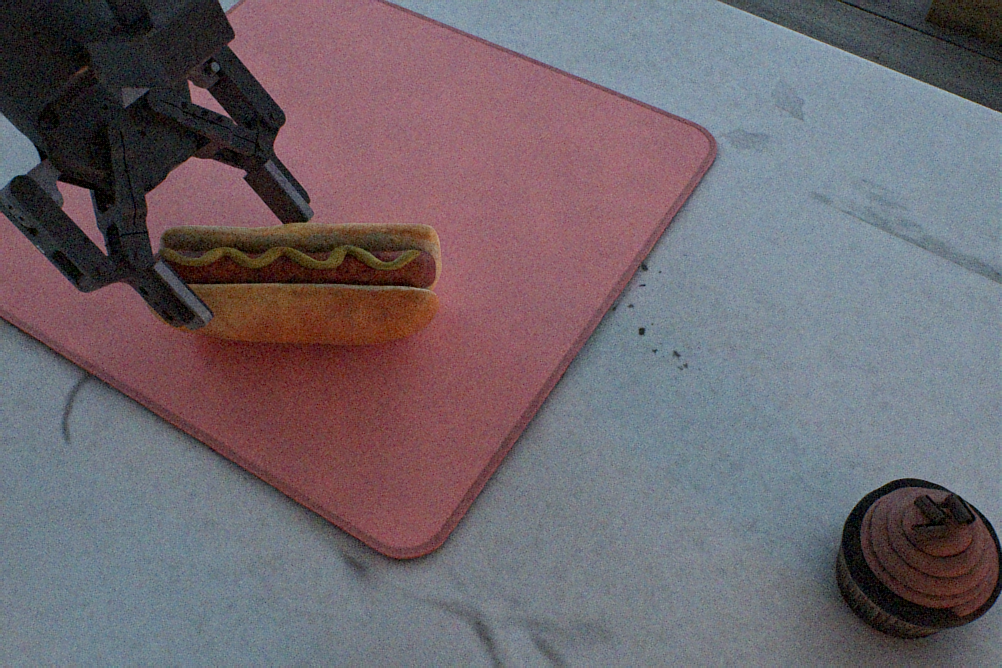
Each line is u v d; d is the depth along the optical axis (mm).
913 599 395
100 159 455
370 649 430
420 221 568
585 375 509
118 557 457
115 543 461
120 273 457
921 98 622
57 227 437
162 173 474
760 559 450
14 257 560
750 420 492
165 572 453
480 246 557
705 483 472
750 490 470
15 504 474
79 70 431
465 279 543
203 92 636
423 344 519
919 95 624
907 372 506
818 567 447
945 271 543
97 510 471
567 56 653
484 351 515
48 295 543
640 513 464
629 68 645
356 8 683
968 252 550
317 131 613
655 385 505
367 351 517
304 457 482
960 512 391
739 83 634
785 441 484
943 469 474
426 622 436
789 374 507
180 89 485
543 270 546
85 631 438
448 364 511
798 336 520
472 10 684
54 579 452
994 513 460
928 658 422
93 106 456
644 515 463
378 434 488
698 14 675
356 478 475
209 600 444
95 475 482
